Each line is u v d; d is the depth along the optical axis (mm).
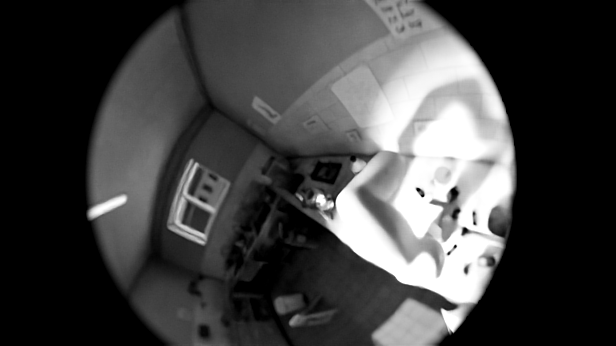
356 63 241
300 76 409
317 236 1641
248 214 1790
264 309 1174
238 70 464
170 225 1071
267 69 421
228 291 1158
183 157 1114
